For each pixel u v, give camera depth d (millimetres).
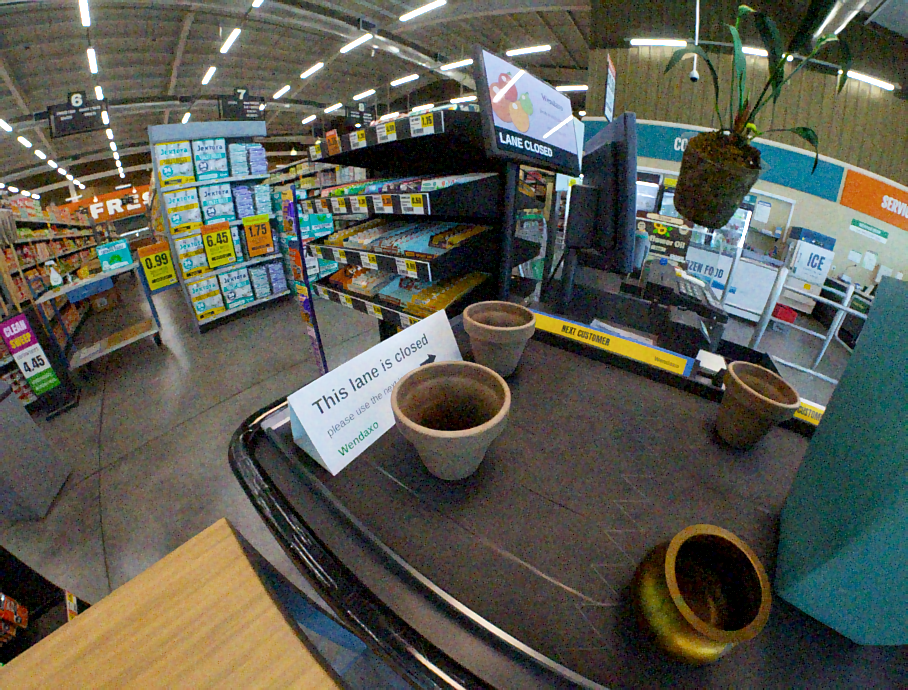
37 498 602
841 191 3043
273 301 3040
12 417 559
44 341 1084
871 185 2560
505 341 408
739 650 130
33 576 278
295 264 939
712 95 3869
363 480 293
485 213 764
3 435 492
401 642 149
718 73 3558
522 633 173
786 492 251
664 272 726
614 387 455
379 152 994
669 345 519
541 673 147
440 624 179
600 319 705
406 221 1025
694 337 483
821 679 82
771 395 318
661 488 284
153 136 1453
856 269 3338
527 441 353
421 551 231
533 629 175
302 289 1007
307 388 284
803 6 1814
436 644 165
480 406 321
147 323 2154
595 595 195
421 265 662
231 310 2621
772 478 274
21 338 887
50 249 1978
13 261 1108
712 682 116
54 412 1152
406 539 240
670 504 265
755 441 304
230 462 268
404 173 974
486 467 318
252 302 2799
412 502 275
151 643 124
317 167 4658
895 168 2106
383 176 1034
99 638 103
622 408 409
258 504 230
